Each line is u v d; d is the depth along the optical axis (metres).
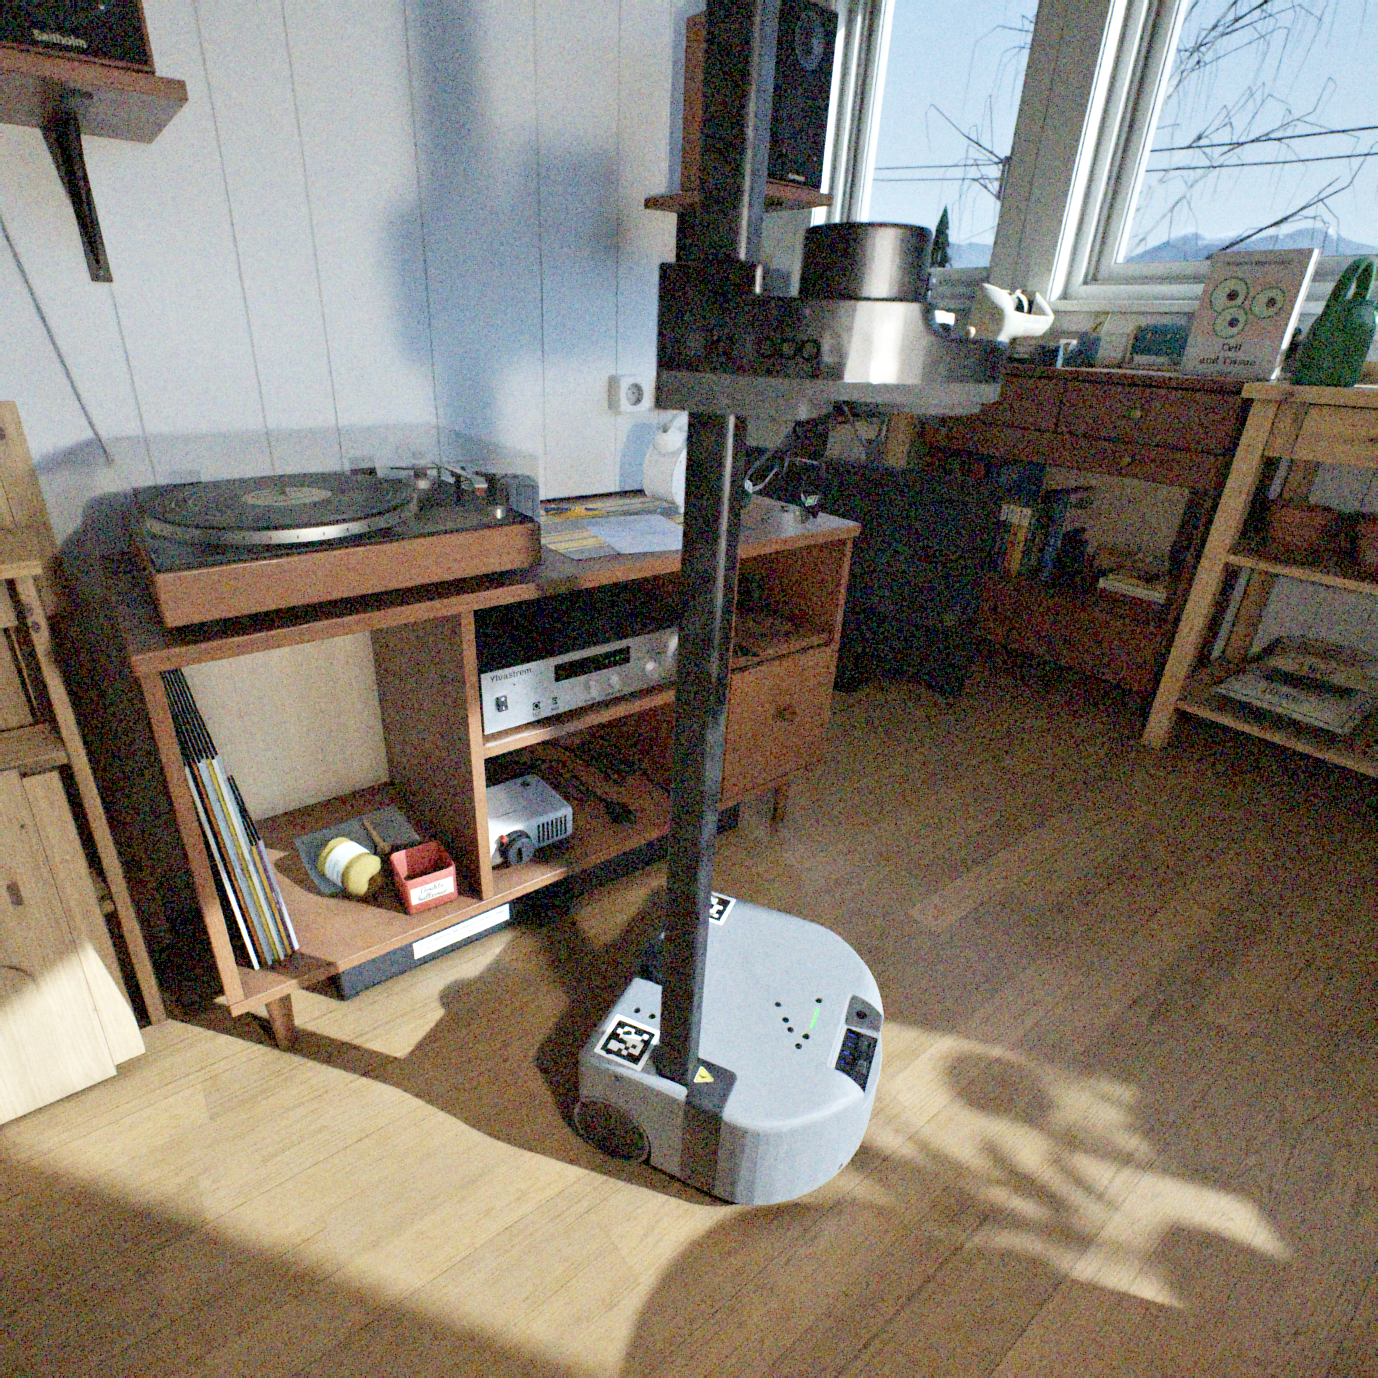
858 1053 0.959
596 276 1.345
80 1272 0.811
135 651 0.750
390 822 1.294
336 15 1.005
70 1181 0.894
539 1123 0.977
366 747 1.360
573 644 1.134
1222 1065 1.086
